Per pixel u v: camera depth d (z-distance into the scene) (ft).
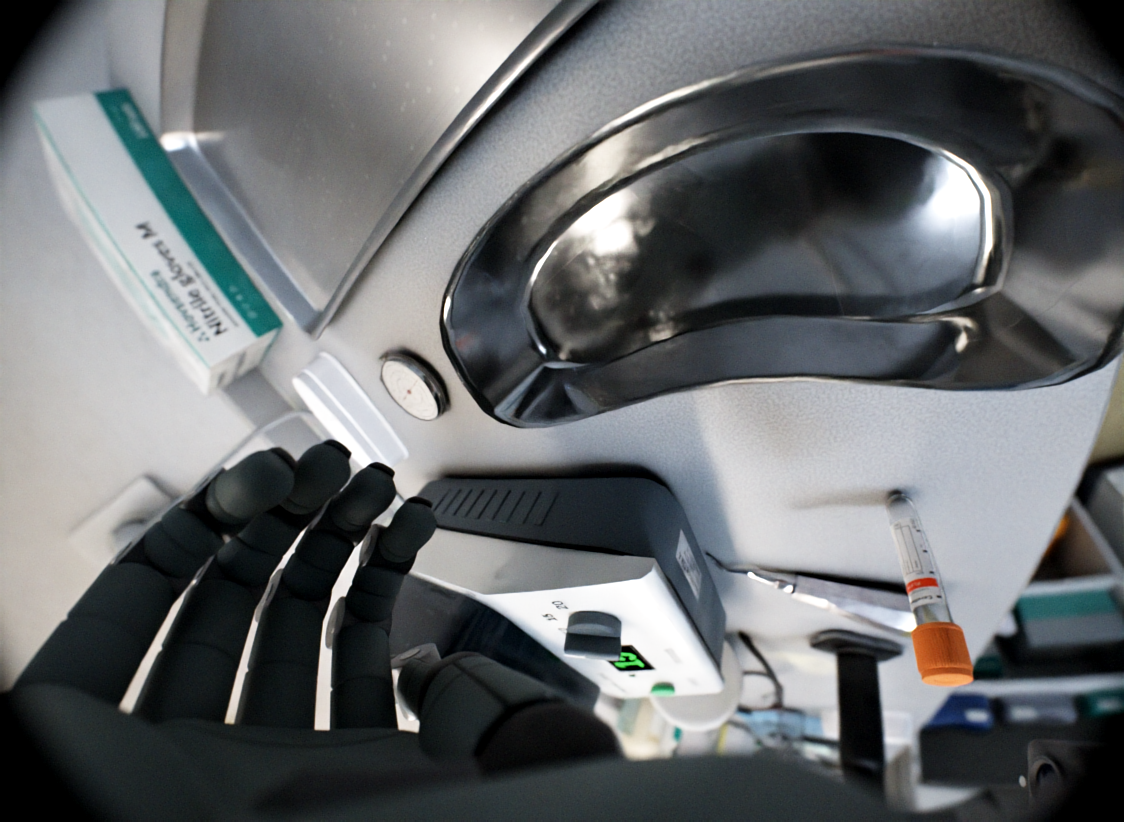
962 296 0.257
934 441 0.357
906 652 0.670
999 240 0.214
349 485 0.331
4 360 0.508
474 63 0.300
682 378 0.348
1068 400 0.251
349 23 0.302
